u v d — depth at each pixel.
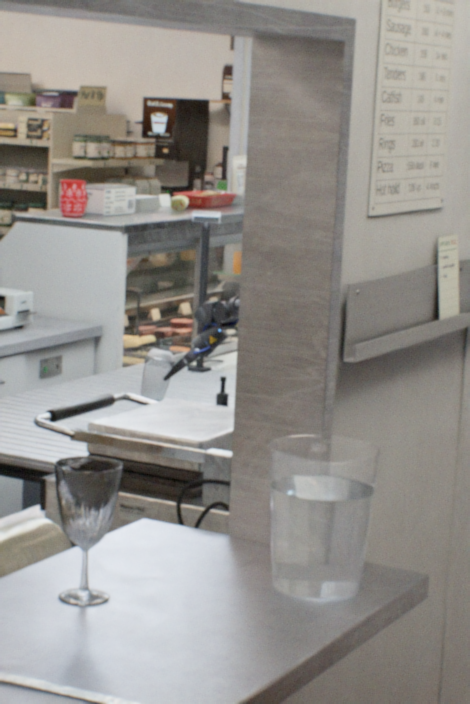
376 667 2.515
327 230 2.150
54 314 5.597
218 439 2.879
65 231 5.532
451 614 2.804
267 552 2.203
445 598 2.777
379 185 2.281
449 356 2.644
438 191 2.496
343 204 2.160
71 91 12.065
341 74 2.112
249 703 1.680
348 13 2.124
